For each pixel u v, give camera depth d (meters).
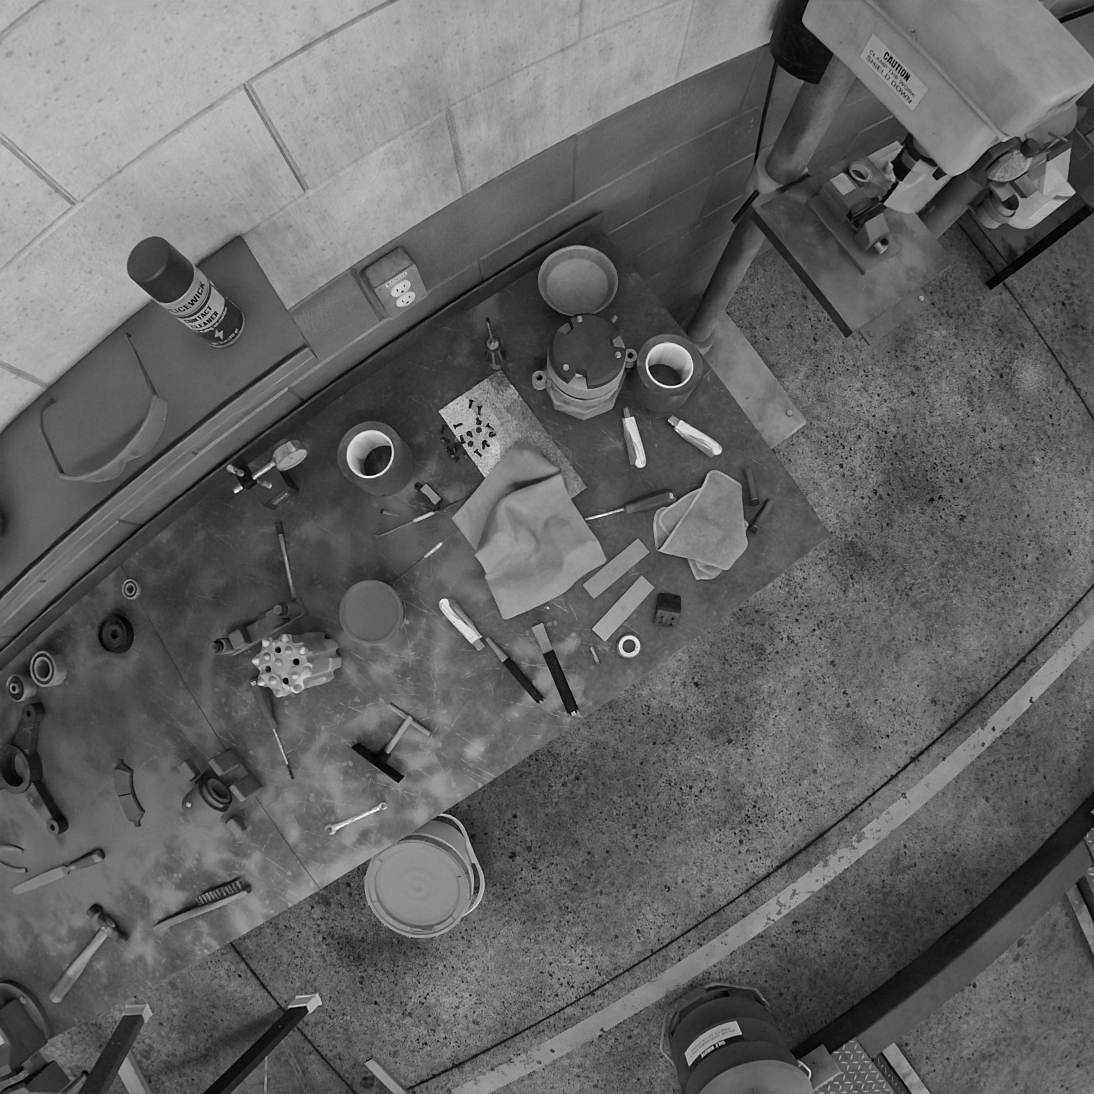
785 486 1.219
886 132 1.705
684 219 1.508
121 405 0.689
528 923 2.001
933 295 2.198
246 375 0.691
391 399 1.233
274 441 1.212
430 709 1.182
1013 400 2.163
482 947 1.992
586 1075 1.946
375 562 1.206
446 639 1.193
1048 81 0.568
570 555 1.176
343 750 1.174
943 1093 1.917
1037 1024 1.938
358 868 2.016
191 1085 1.921
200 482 1.158
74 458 0.683
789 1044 1.953
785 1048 1.639
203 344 0.695
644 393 1.169
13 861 1.143
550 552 1.197
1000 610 2.094
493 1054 1.953
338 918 1.999
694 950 1.992
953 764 2.045
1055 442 2.149
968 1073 1.924
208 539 1.209
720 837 2.028
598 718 2.064
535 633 1.183
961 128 0.705
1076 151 1.268
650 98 0.958
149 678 1.184
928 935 1.988
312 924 1.995
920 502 2.127
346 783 1.169
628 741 2.057
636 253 1.534
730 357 2.124
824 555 2.110
